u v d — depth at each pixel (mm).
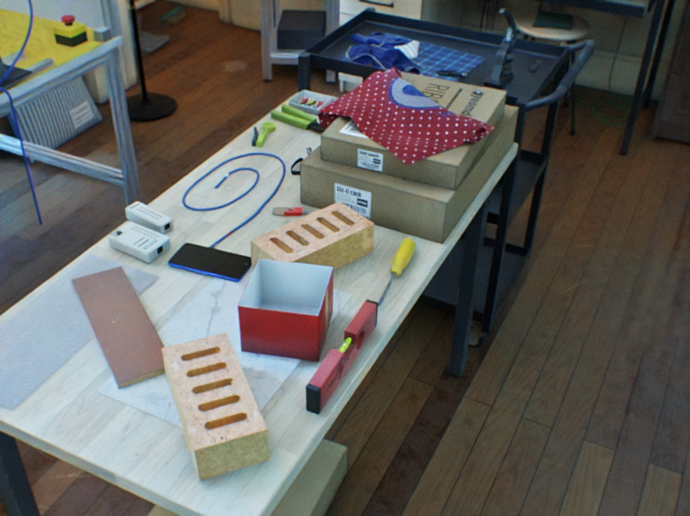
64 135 3403
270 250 1439
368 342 1344
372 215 1621
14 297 2586
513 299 2624
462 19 4143
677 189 3213
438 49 2270
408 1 3483
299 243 1458
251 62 4182
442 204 1529
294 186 1748
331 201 1650
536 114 3744
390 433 2150
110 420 1194
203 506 1074
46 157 2928
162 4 4885
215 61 4184
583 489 2013
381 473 2042
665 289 2682
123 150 2708
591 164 3366
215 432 1092
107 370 1279
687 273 2757
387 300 1435
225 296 1434
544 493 2001
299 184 1756
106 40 2457
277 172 1796
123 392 1239
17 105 2222
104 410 1209
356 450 2101
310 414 1211
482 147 1703
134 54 4241
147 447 1153
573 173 3302
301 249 1443
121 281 1441
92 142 3443
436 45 2299
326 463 1940
